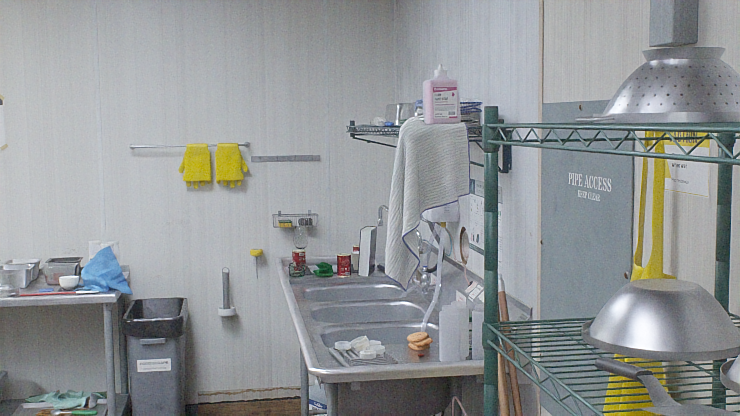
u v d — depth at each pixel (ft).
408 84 15.093
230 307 16.129
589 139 4.997
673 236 6.121
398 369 8.920
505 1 9.685
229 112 15.875
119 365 16.025
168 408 14.473
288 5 15.844
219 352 16.271
